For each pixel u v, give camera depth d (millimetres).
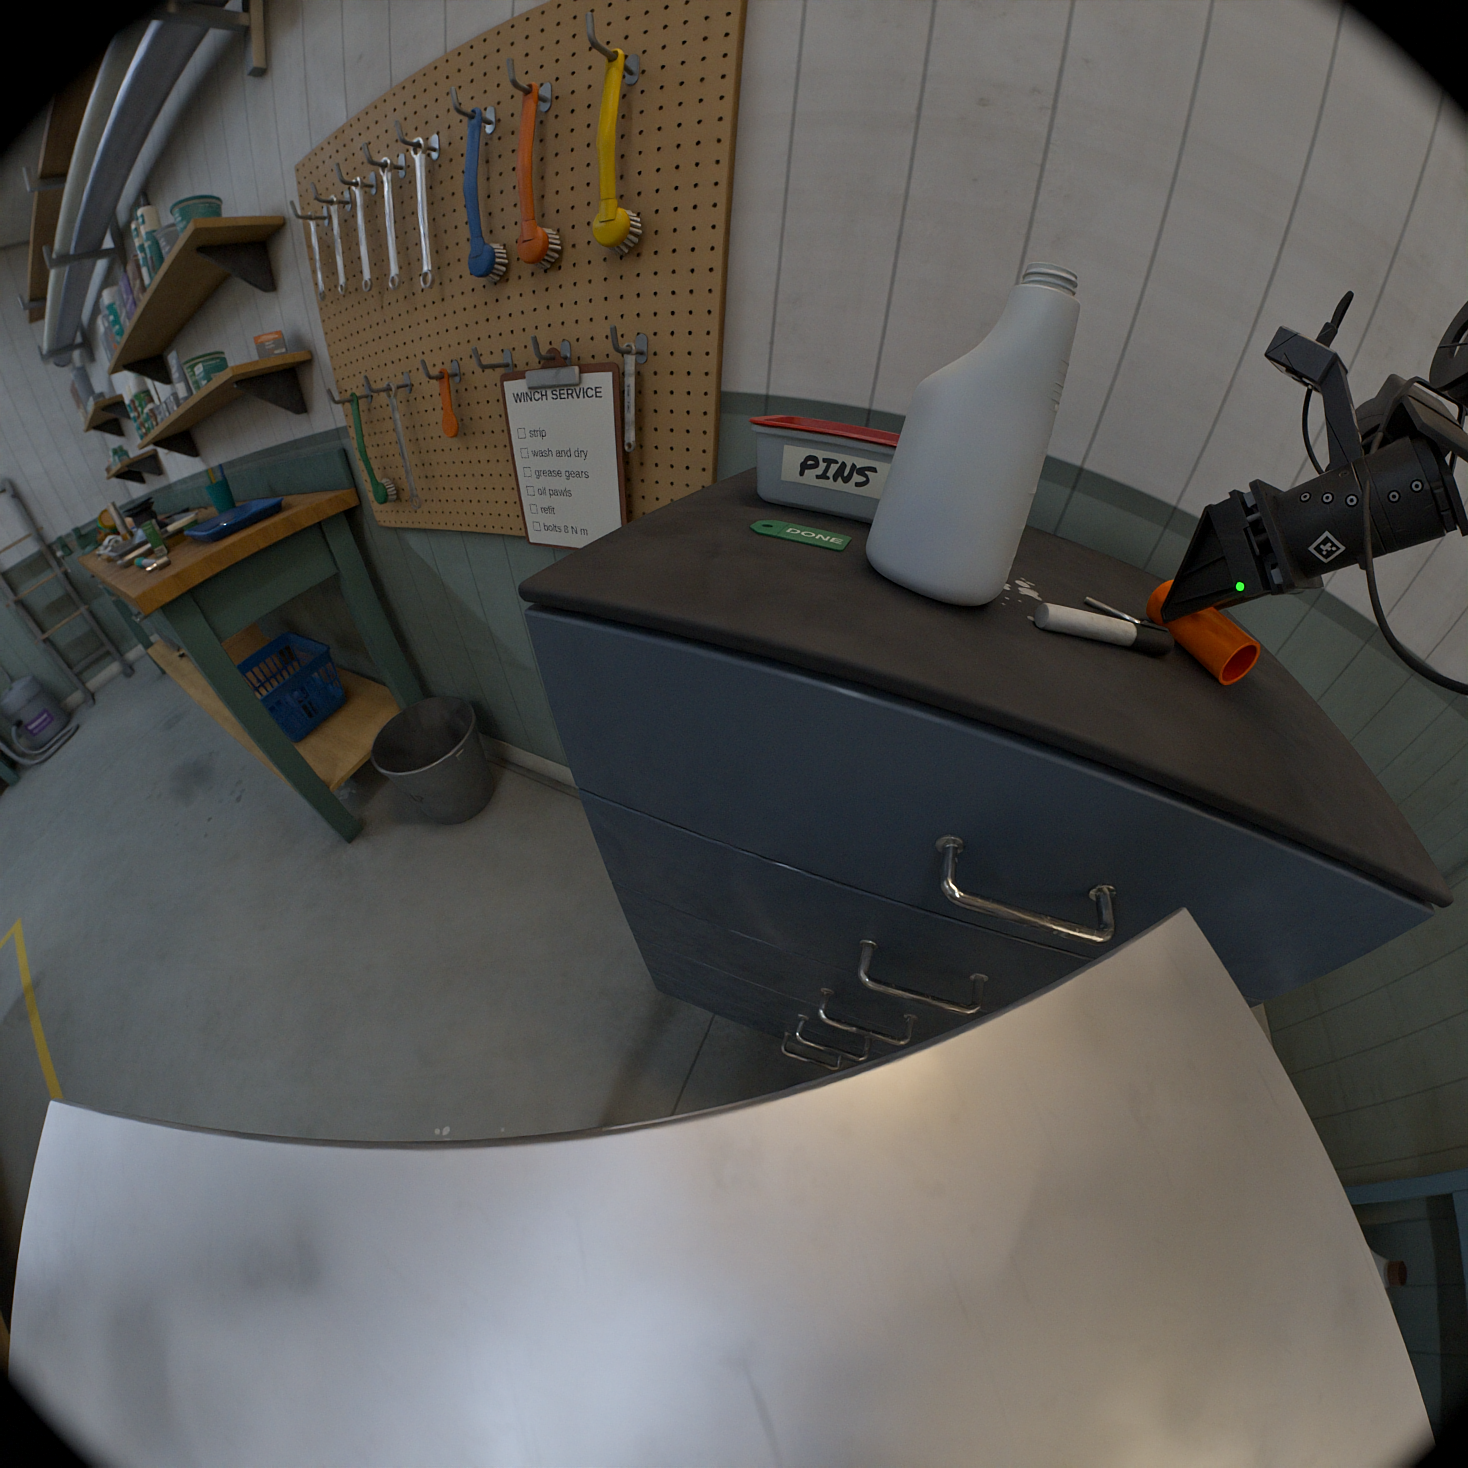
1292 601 355
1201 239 175
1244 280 179
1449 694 263
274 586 700
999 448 175
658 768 296
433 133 233
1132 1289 53
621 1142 83
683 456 540
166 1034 574
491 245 350
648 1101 771
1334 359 93
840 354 408
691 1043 864
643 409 505
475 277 398
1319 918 166
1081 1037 103
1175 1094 87
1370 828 145
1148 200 174
